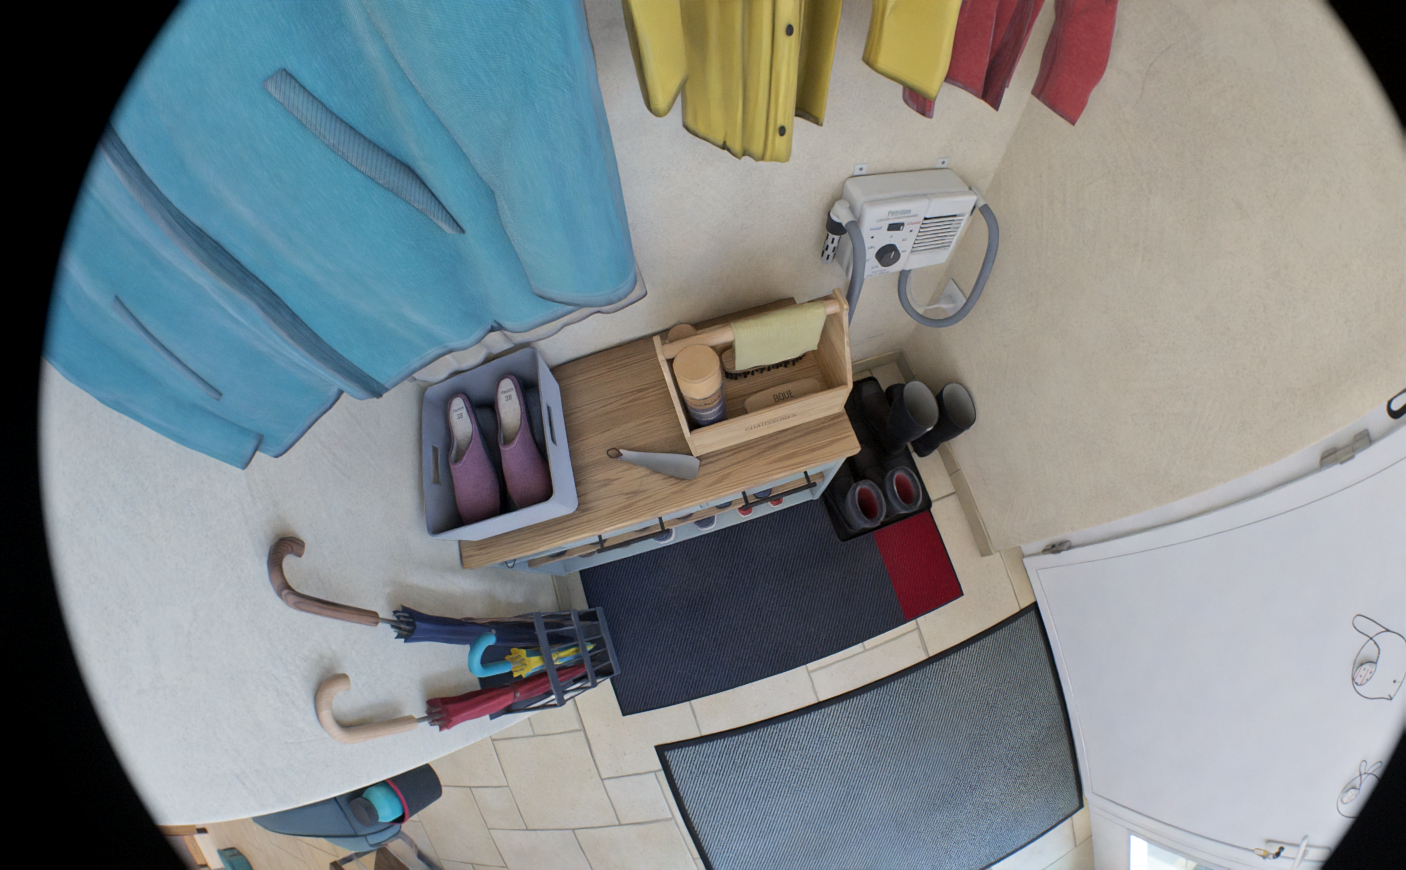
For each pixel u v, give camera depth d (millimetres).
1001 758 960
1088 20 272
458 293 251
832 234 684
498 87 130
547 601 1033
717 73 373
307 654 283
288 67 59
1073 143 487
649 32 244
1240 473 359
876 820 913
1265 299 265
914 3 258
